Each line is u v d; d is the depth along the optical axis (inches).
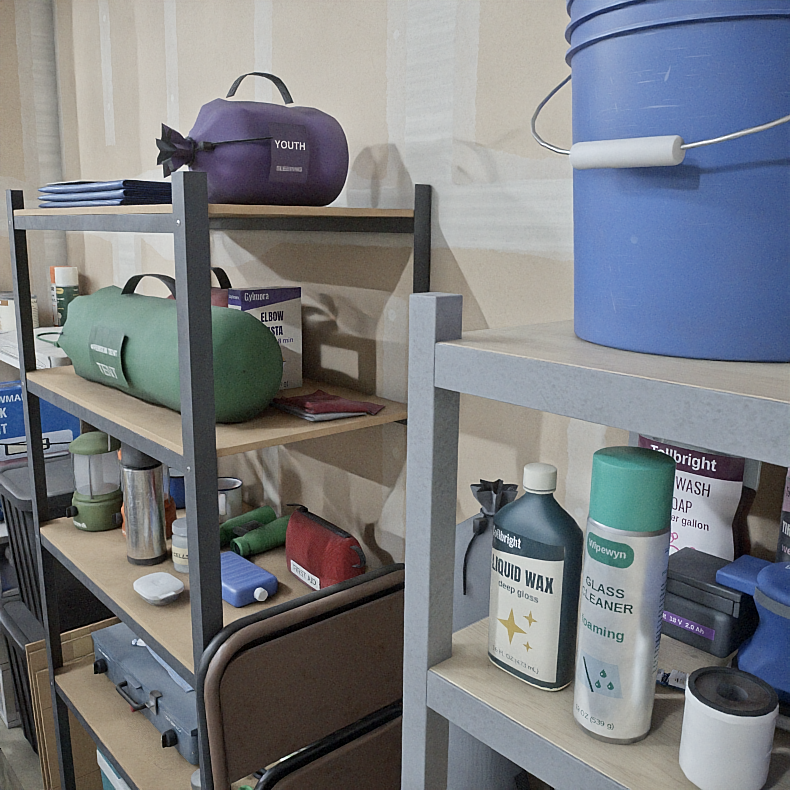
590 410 22.55
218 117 45.00
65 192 57.34
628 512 23.70
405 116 50.45
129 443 48.14
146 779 55.98
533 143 43.14
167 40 73.22
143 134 79.46
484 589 40.55
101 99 86.39
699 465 32.75
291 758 46.69
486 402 48.33
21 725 92.05
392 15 50.15
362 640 49.26
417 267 49.71
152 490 57.76
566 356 24.39
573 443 43.73
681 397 20.34
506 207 45.17
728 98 21.90
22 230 62.15
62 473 83.31
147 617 51.02
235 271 69.00
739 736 21.92
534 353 24.89
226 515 67.17
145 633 50.34
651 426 21.12
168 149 45.77
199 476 41.74
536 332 29.81
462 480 50.80
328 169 48.52
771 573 27.15
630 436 39.07
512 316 45.88
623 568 24.04
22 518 76.90
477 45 45.20
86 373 58.11
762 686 23.24
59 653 69.91
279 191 47.45
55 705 69.39
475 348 25.83
